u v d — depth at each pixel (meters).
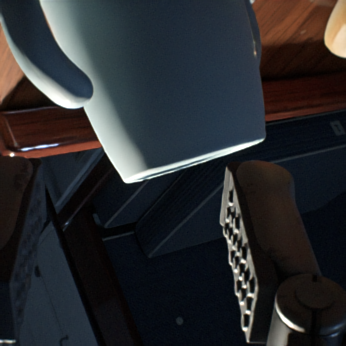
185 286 1.857
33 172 0.137
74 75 0.218
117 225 1.794
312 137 1.556
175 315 1.812
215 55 0.236
